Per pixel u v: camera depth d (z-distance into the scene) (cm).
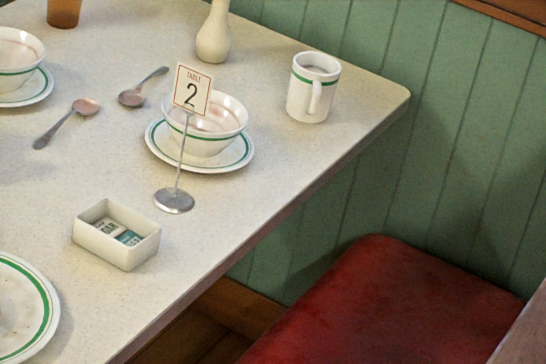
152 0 245.0
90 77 216.3
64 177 190.3
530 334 129.4
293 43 240.9
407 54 236.7
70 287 169.4
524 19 221.6
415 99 239.8
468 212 244.2
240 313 282.6
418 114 240.8
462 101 235.1
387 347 217.6
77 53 222.4
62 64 218.2
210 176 197.9
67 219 181.8
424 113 240.1
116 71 219.7
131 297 170.1
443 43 232.2
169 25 237.7
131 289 171.5
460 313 229.4
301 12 244.2
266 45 238.2
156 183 193.5
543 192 234.6
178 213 188.1
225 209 191.2
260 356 211.0
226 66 228.5
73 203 185.3
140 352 274.3
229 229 187.2
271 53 235.9
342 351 214.5
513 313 232.9
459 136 238.5
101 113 207.3
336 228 261.3
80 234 175.9
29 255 173.4
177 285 174.0
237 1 250.4
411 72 237.9
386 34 237.2
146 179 193.9
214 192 194.4
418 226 251.2
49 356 157.6
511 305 235.1
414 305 228.8
